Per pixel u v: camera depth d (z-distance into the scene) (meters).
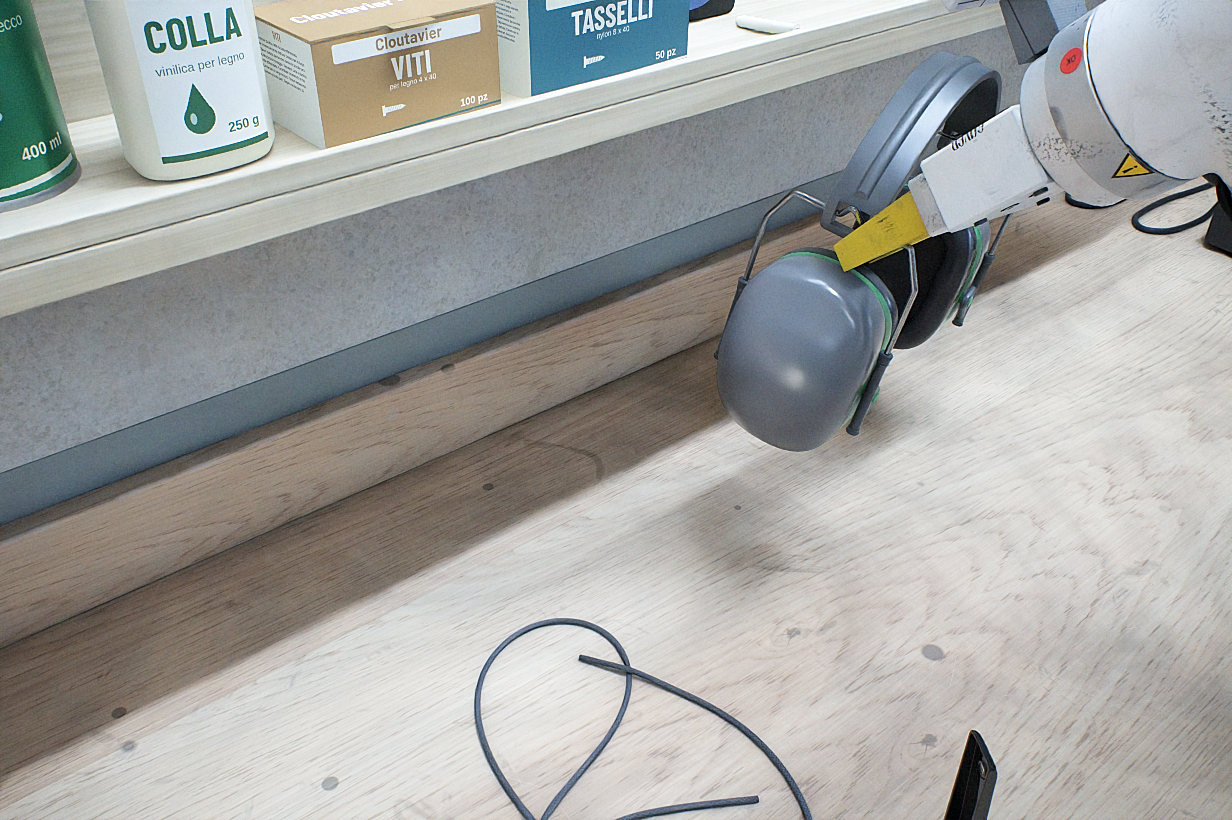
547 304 0.802
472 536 0.711
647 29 0.564
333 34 0.463
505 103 0.535
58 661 0.622
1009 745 0.580
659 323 0.863
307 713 0.594
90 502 0.628
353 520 0.723
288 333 0.677
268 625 0.646
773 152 0.886
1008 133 0.448
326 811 0.544
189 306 0.627
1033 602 0.666
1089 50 0.411
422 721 0.590
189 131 0.443
